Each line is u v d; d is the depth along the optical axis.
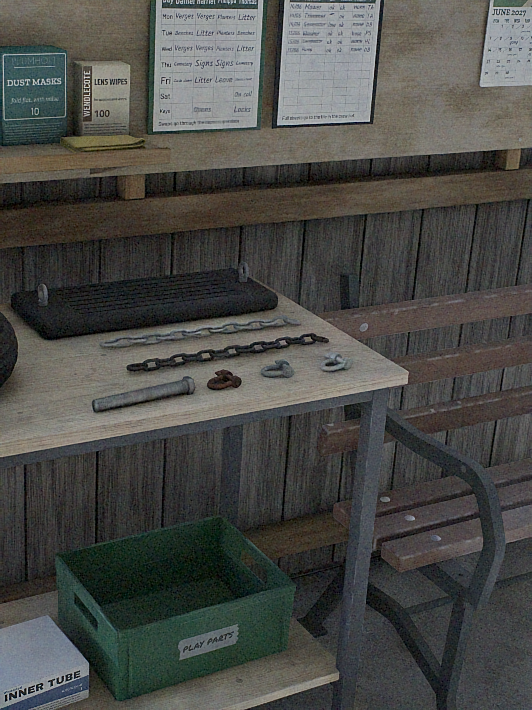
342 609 2.121
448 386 2.861
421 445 2.209
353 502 2.042
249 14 2.172
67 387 1.794
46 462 2.378
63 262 2.244
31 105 1.984
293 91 2.272
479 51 2.491
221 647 2.117
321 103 2.312
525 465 2.535
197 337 2.018
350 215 2.491
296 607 2.764
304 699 2.458
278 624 2.171
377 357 1.987
